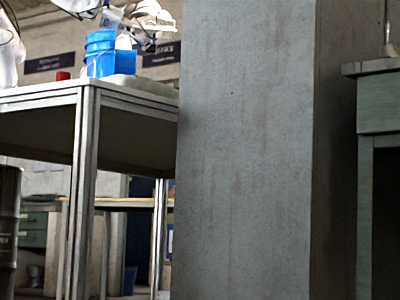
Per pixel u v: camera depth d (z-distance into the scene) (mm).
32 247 7762
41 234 7673
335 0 2101
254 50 2135
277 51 2086
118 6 8357
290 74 2051
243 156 2115
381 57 2074
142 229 11729
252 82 2126
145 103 2333
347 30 2140
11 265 4840
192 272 2178
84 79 2167
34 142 3333
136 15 3415
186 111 2262
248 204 2086
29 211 7803
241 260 2078
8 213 4813
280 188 2028
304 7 2049
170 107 2416
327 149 2036
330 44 2072
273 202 2037
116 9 3070
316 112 2005
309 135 1993
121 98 2259
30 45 9257
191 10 2297
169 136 3018
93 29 8597
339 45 2106
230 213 2120
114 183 8109
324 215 2010
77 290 2101
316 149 1996
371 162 1966
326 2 2068
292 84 2044
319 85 2023
